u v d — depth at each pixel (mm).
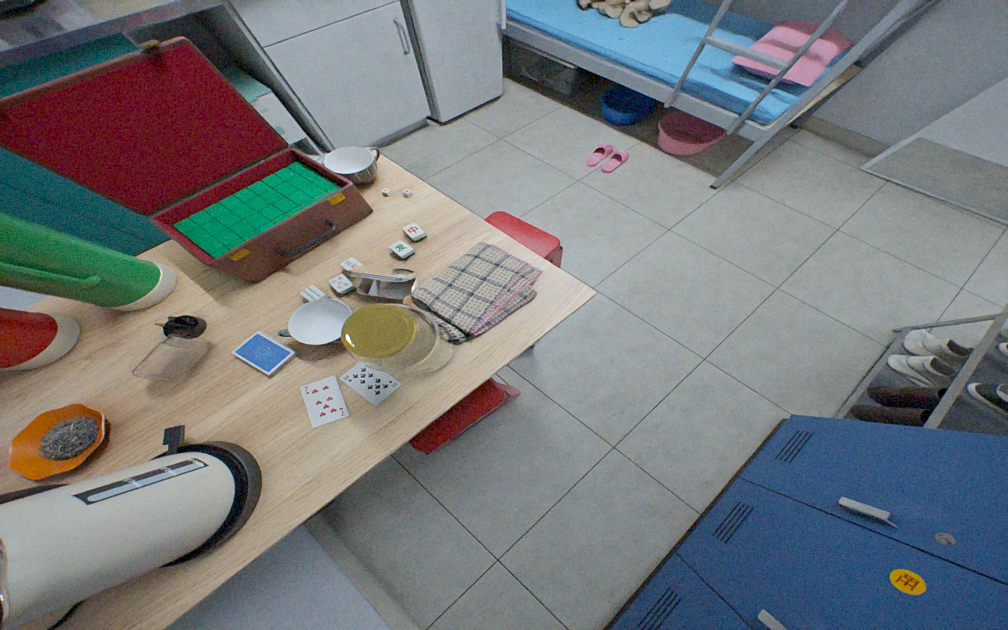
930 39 1291
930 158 1454
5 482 421
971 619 449
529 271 552
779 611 611
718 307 1316
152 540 303
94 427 439
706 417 1133
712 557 804
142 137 434
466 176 1626
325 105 1319
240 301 534
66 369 485
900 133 1560
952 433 672
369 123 1509
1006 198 1420
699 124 1700
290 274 557
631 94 1795
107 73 379
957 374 1018
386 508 1013
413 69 1434
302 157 562
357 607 823
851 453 789
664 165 1663
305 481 422
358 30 1182
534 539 980
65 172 409
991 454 596
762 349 1240
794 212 1531
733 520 856
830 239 1464
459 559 958
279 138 545
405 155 1690
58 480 422
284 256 518
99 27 805
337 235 593
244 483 409
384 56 1312
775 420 1129
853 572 585
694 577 791
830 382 1186
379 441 443
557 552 966
